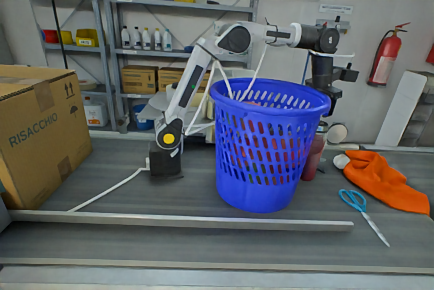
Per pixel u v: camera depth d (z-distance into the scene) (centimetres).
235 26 52.4
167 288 39.8
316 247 49.0
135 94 220.0
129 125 250.1
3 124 43.0
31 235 46.6
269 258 45.9
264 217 55.6
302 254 47.2
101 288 39.0
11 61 98.6
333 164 79.5
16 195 47.1
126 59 232.2
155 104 102.8
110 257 43.6
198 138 90.4
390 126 244.9
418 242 52.1
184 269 43.2
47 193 55.5
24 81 51.0
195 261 44.2
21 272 40.6
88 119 237.5
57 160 58.6
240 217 55.1
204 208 56.8
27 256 42.6
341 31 229.4
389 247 50.3
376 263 46.6
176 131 60.1
